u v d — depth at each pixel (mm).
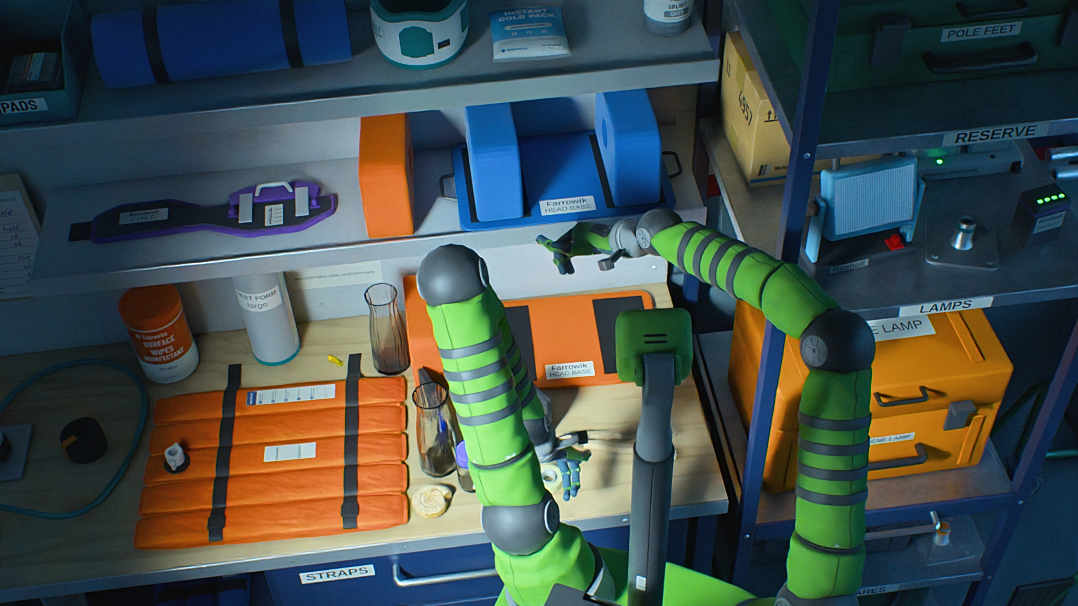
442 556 2408
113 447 2512
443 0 2114
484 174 2186
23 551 2344
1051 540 3344
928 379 2371
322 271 2636
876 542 2753
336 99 2006
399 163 2175
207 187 2380
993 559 2701
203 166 2404
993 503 2541
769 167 2268
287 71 2081
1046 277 2113
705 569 2583
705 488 2395
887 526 2661
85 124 1980
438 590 2492
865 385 1717
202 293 2638
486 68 2069
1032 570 3282
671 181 2349
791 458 2475
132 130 1999
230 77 2075
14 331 2648
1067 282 2103
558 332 2677
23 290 2539
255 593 2740
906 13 1804
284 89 2046
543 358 2626
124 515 2395
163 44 1982
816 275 2127
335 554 2340
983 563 2735
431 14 1996
